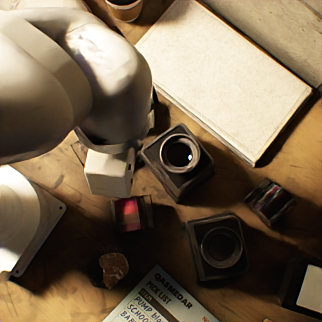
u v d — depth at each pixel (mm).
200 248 756
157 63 859
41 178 853
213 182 851
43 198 816
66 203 847
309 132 863
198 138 862
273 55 894
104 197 848
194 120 865
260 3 778
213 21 870
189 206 846
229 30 867
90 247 836
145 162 845
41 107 405
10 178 777
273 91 851
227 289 826
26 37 432
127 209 801
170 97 864
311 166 855
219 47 862
